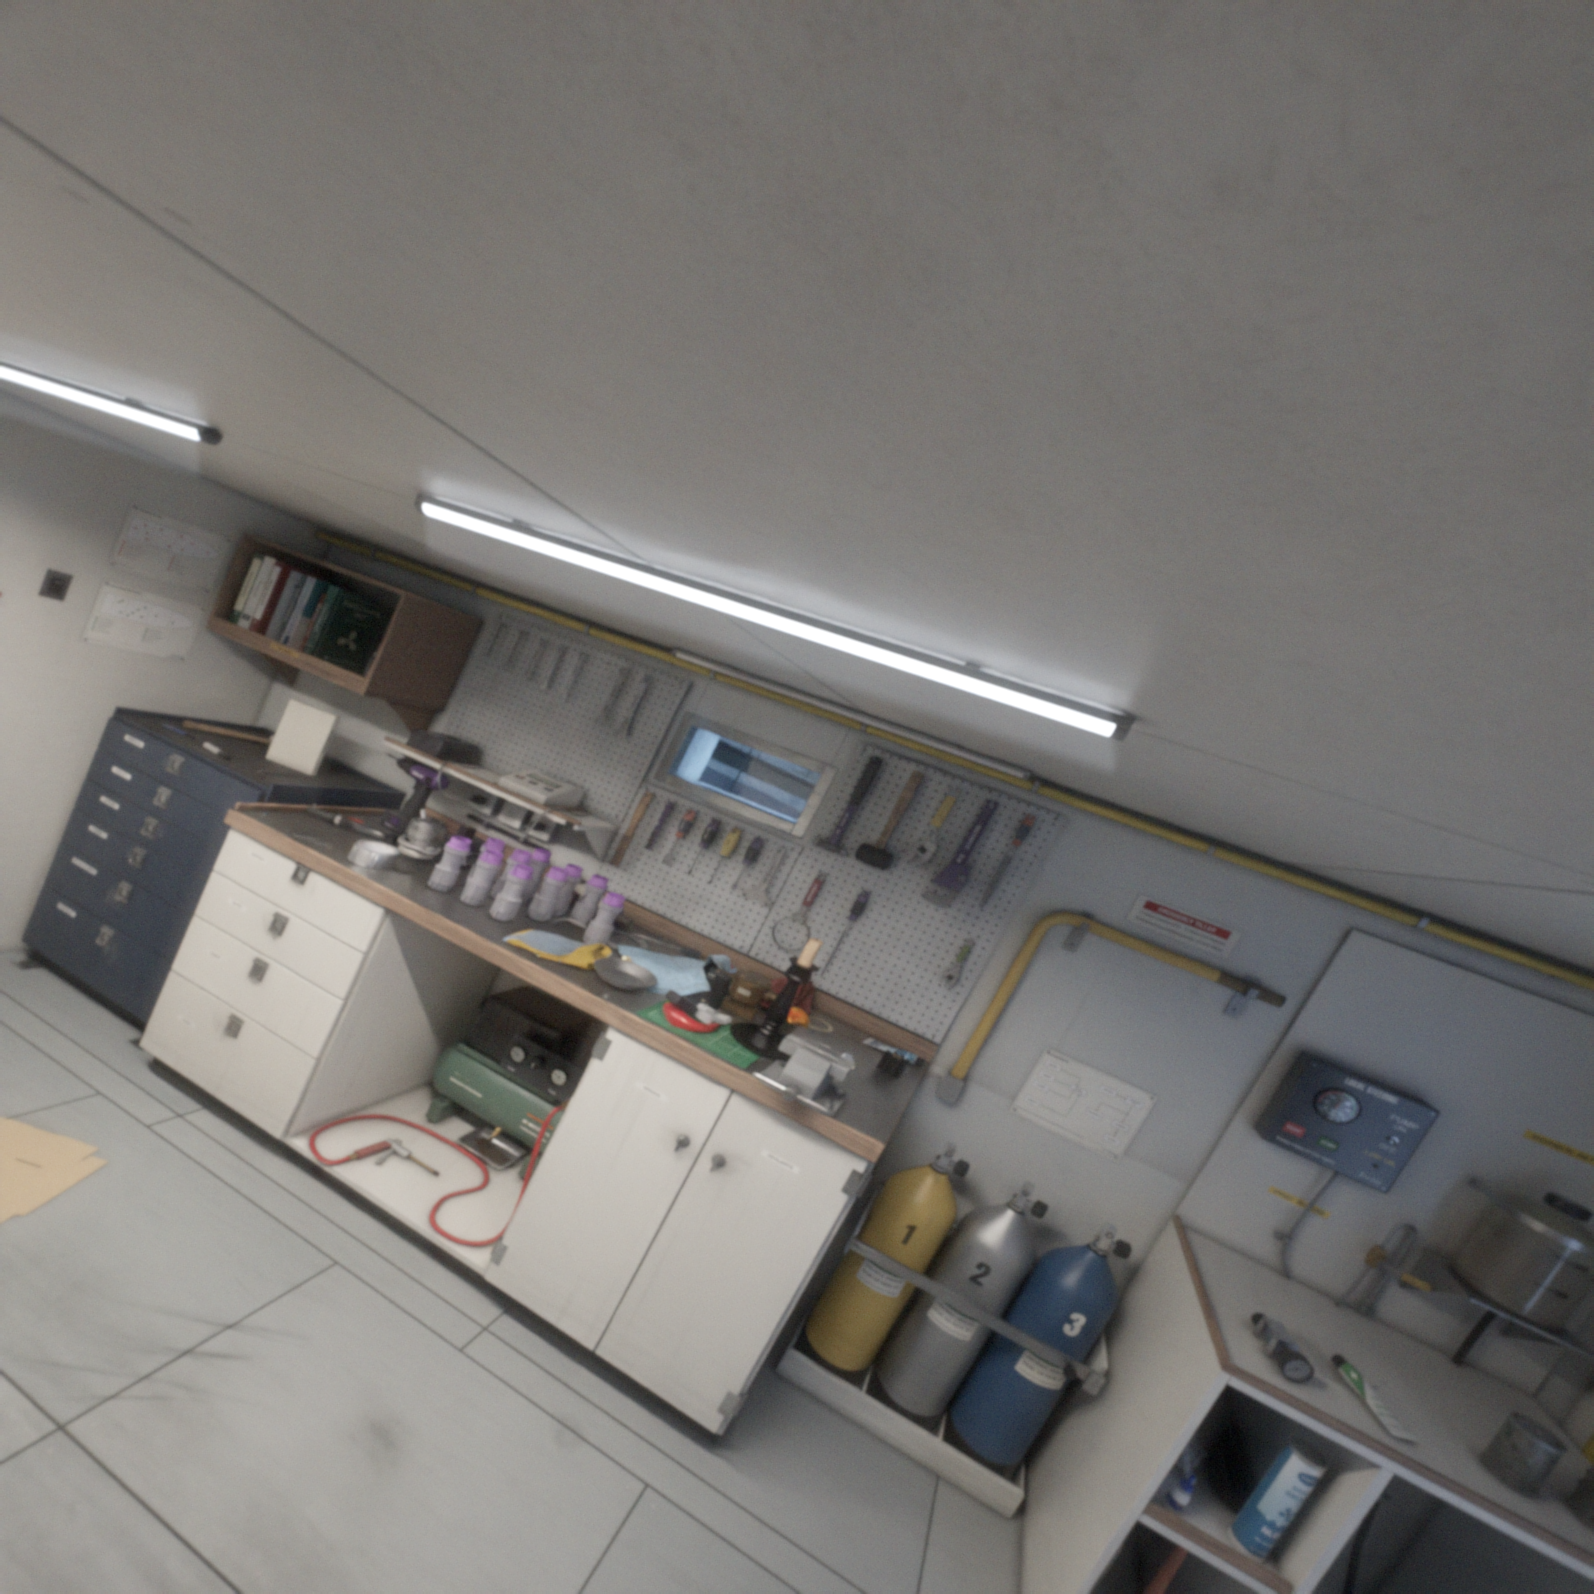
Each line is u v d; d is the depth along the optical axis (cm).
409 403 56.8
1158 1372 152.3
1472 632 31.0
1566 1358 164.0
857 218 20.5
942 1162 189.2
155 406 111.2
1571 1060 163.7
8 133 35.2
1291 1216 178.0
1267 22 12.6
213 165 31.0
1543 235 14.3
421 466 80.6
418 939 201.3
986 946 199.1
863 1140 149.6
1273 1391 130.2
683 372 34.1
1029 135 16.2
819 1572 147.4
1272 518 28.0
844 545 51.8
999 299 21.6
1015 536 38.9
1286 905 181.2
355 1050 201.1
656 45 17.4
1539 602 27.0
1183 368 21.7
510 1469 145.4
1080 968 194.1
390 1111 219.7
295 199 31.3
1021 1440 176.6
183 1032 204.6
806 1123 153.0
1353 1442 126.8
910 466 35.1
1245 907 183.7
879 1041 206.1
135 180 35.2
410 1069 227.1
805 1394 186.9
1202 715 62.5
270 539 250.8
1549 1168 164.4
